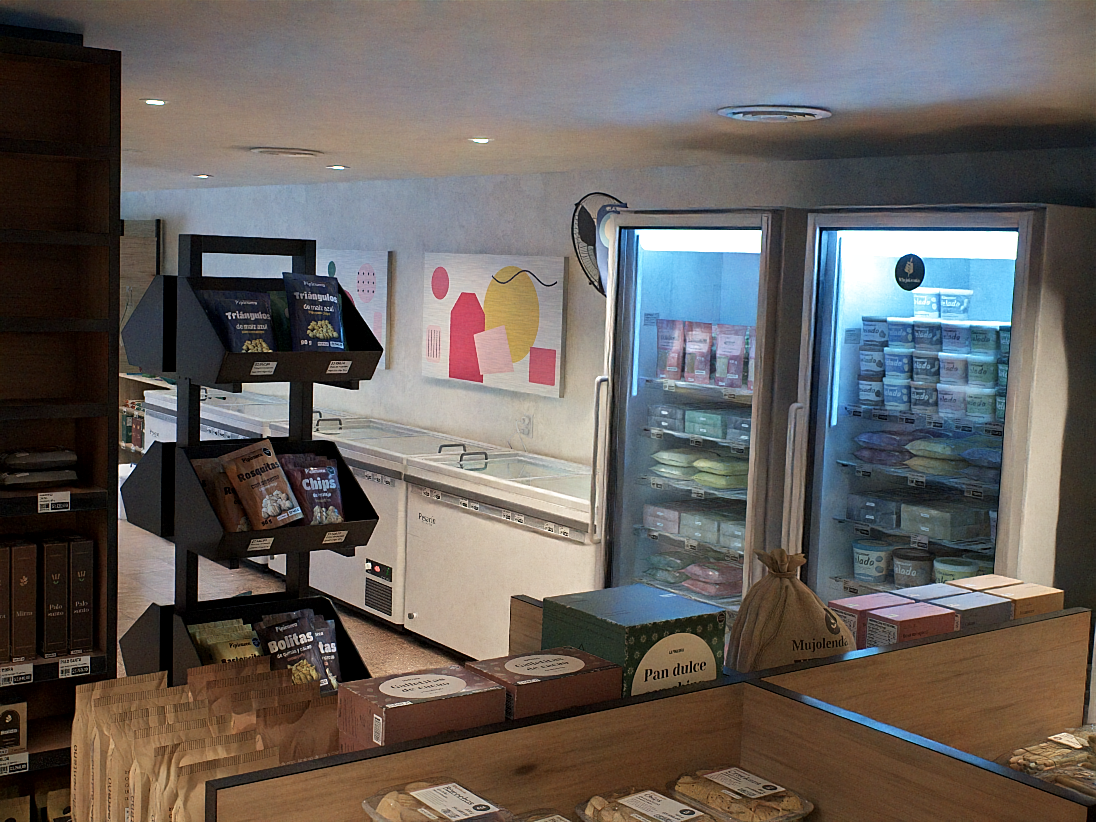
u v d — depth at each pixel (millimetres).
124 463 10548
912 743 1642
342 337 3479
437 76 3410
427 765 1571
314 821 1491
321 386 8788
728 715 1851
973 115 3795
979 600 2256
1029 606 2298
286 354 3360
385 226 8103
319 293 3476
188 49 3111
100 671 2883
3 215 2873
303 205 8905
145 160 7130
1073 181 4590
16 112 2867
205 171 7921
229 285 3560
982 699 2186
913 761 1642
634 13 2459
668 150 5306
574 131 4690
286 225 9102
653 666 1806
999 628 2194
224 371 3305
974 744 2186
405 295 7950
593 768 1719
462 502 6232
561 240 6783
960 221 3895
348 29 2752
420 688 1650
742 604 2051
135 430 10254
